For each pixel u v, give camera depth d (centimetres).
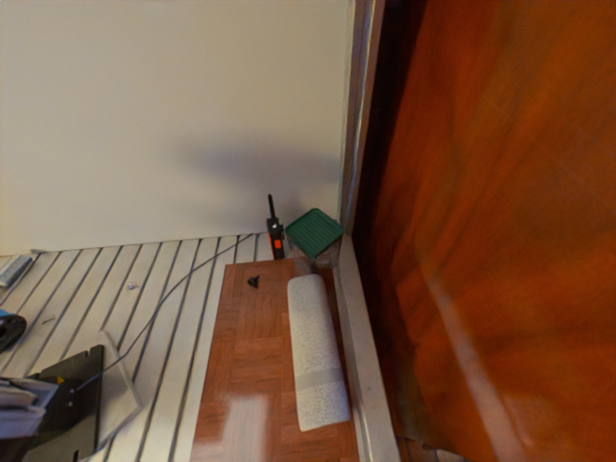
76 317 53.1
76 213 54.8
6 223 55.0
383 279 65.8
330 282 57.4
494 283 25.1
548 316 19.5
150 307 54.3
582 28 15.5
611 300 15.2
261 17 31.5
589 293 16.4
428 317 40.8
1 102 36.0
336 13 32.0
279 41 33.7
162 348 48.8
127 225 59.7
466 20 25.8
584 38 15.4
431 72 33.4
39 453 37.1
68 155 43.7
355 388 45.0
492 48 22.7
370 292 83.1
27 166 44.5
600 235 15.5
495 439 27.0
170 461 38.8
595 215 15.7
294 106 41.0
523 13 19.4
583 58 15.6
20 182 47.0
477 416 29.8
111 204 53.8
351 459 37.9
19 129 39.3
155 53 33.3
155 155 45.5
